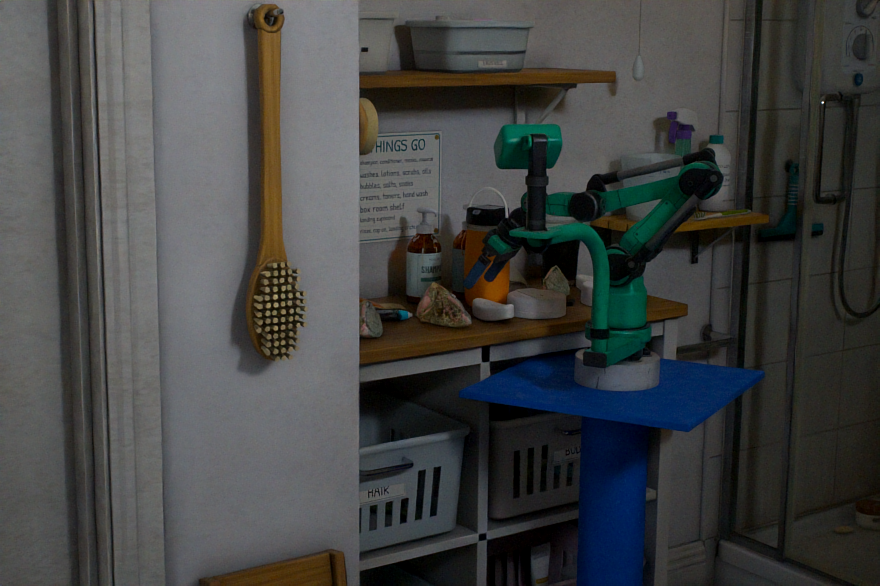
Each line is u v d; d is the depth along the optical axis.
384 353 2.398
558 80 2.733
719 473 3.459
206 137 1.686
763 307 3.452
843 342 3.643
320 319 1.815
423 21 2.657
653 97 3.154
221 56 1.680
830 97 3.050
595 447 2.457
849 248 3.598
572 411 2.306
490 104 2.906
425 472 2.521
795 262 3.207
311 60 1.748
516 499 2.658
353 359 1.853
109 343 1.650
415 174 2.827
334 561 1.849
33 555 1.717
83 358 1.676
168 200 1.672
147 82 1.617
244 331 1.756
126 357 1.655
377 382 2.818
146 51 1.610
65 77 1.623
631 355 2.429
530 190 2.109
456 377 2.608
